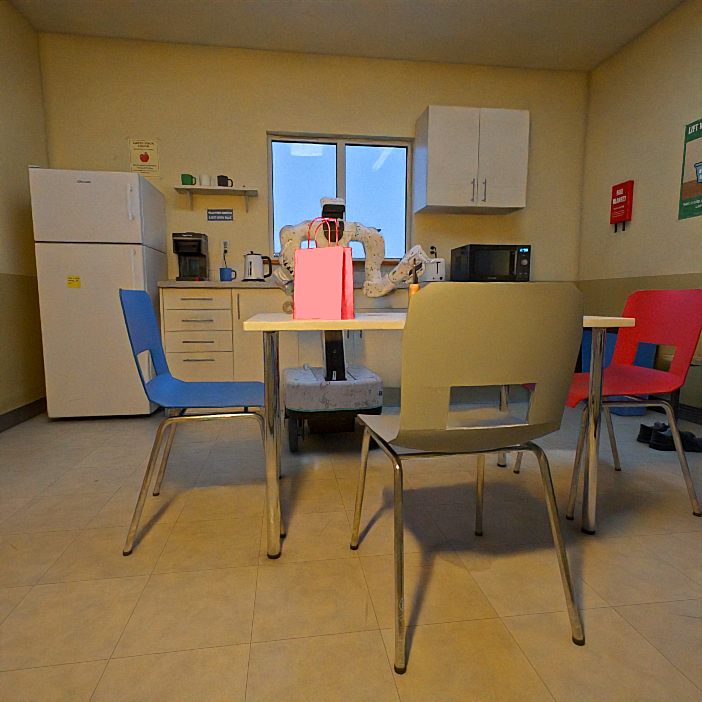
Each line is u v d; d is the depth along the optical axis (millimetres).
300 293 1418
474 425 1265
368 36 3263
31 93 3119
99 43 3285
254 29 3179
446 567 1331
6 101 2836
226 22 3101
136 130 3378
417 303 901
